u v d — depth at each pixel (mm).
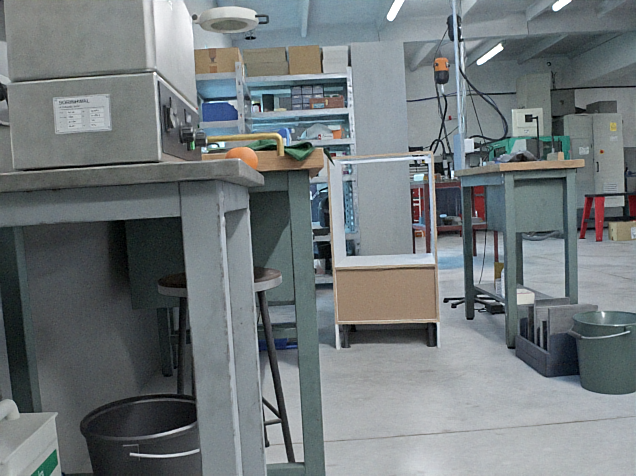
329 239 4921
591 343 2138
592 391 2170
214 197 700
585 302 3819
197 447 992
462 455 1725
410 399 2230
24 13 721
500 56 10619
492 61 10711
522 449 1735
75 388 1769
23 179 663
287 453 1618
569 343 2365
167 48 811
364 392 2342
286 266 2167
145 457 934
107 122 735
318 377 1289
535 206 2819
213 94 4503
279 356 2954
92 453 966
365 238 4940
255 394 1156
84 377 1850
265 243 2158
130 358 2371
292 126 5624
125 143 738
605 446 1709
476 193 10299
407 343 3064
